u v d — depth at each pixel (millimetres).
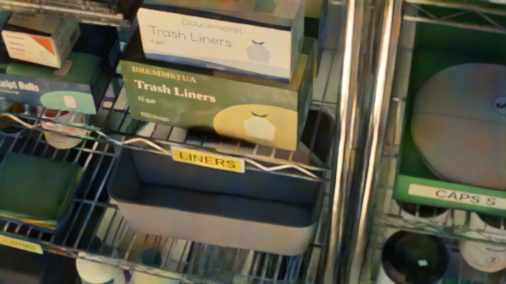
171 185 1447
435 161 1083
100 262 1380
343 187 1024
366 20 1417
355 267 1154
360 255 1128
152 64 1002
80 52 1109
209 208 1412
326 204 1857
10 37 1065
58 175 1436
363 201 1032
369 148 953
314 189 1358
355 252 1126
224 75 979
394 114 1572
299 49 985
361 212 1052
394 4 782
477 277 1716
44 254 1581
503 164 1066
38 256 1579
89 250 1522
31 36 1051
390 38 816
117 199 1300
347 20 817
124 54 1019
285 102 971
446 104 1152
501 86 1168
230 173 1379
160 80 1017
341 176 1006
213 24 929
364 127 1518
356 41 834
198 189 1436
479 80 1181
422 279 1202
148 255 1507
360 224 1072
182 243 2176
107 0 664
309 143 1460
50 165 1455
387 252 1242
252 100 988
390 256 1236
